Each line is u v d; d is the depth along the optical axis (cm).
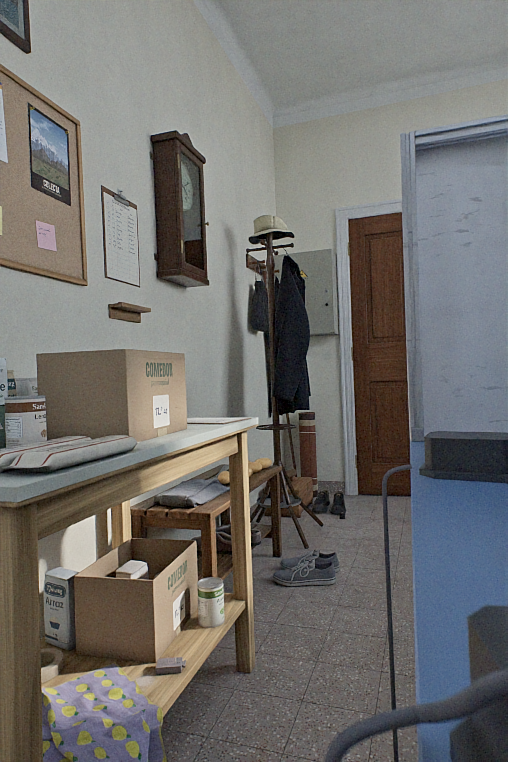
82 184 166.1
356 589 213.5
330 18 294.1
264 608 199.2
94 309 172.4
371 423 372.5
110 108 186.1
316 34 307.1
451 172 109.5
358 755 122.5
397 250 364.1
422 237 111.7
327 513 329.4
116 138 188.9
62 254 156.6
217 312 274.5
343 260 374.5
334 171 376.9
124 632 126.4
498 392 108.2
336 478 379.9
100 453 85.0
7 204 136.9
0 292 134.8
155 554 156.4
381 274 367.9
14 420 97.5
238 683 152.0
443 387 110.4
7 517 70.0
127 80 197.7
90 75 175.6
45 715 103.9
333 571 219.4
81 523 162.5
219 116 287.3
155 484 108.8
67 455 77.6
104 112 182.5
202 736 130.8
